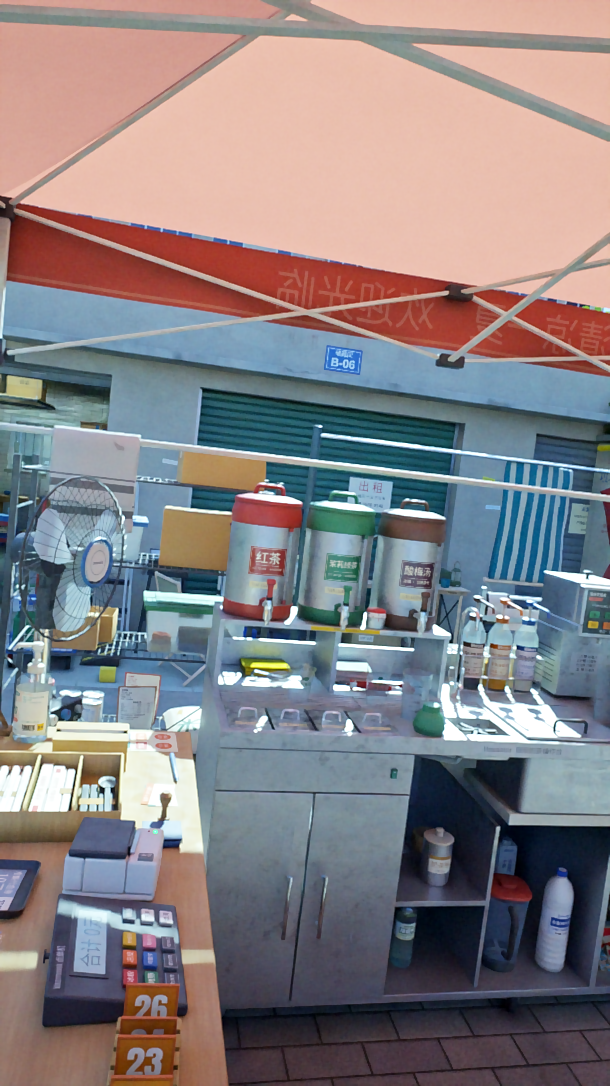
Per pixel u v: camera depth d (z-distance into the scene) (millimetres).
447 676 2656
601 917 2169
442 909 2379
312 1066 1949
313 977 1983
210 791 1961
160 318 6343
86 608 1992
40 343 6073
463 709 2284
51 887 1080
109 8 1380
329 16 941
